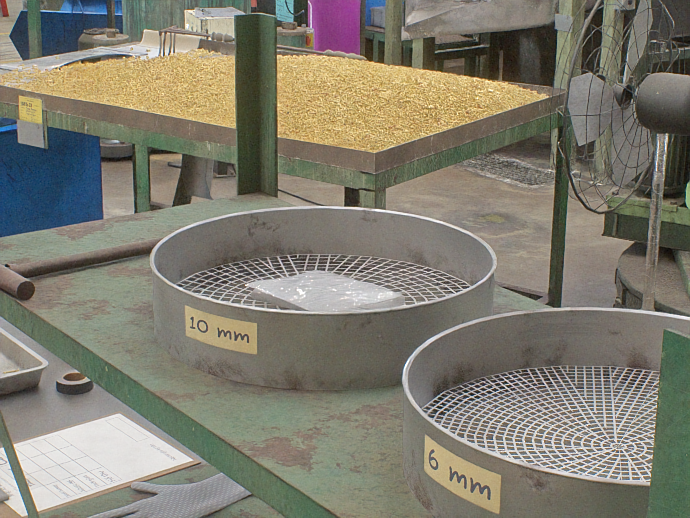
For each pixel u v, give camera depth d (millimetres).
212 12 6659
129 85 4473
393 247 1546
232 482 1893
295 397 1236
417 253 1531
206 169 5383
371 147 3798
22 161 5379
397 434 1166
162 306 1327
